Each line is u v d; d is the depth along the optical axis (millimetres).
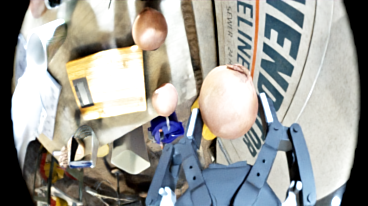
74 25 158
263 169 59
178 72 344
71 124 270
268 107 94
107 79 249
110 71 243
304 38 169
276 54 294
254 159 635
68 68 181
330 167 105
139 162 1223
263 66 376
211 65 894
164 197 88
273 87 353
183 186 3721
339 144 80
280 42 260
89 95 244
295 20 177
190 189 74
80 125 291
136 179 2308
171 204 82
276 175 421
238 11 393
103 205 2124
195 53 1251
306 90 203
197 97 1615
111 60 231
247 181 59
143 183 2538
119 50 228
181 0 906
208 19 687
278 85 325
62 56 171
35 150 621
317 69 149
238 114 101
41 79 136
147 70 304
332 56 92
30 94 99
